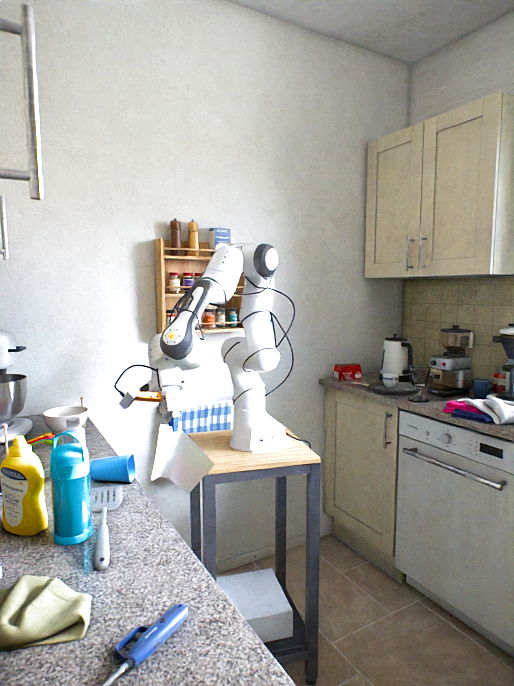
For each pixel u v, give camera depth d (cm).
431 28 220.7
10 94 162.7
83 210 178.6
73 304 180.1
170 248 189.0
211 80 199.5
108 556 80.8
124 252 188.0
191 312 131.2
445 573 187.6
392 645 179.3
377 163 239.8
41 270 173.2
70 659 59.8
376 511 220.6
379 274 242.5
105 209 182.7
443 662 171.1
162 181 193.0
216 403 207.9
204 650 61.2
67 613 65.0
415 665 169.8
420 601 204.6
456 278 239.3
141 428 199.0
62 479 84.7
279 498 188.1
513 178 190.5
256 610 163.0
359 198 247.8
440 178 207.6
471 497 175.0
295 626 169.0
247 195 213.7
